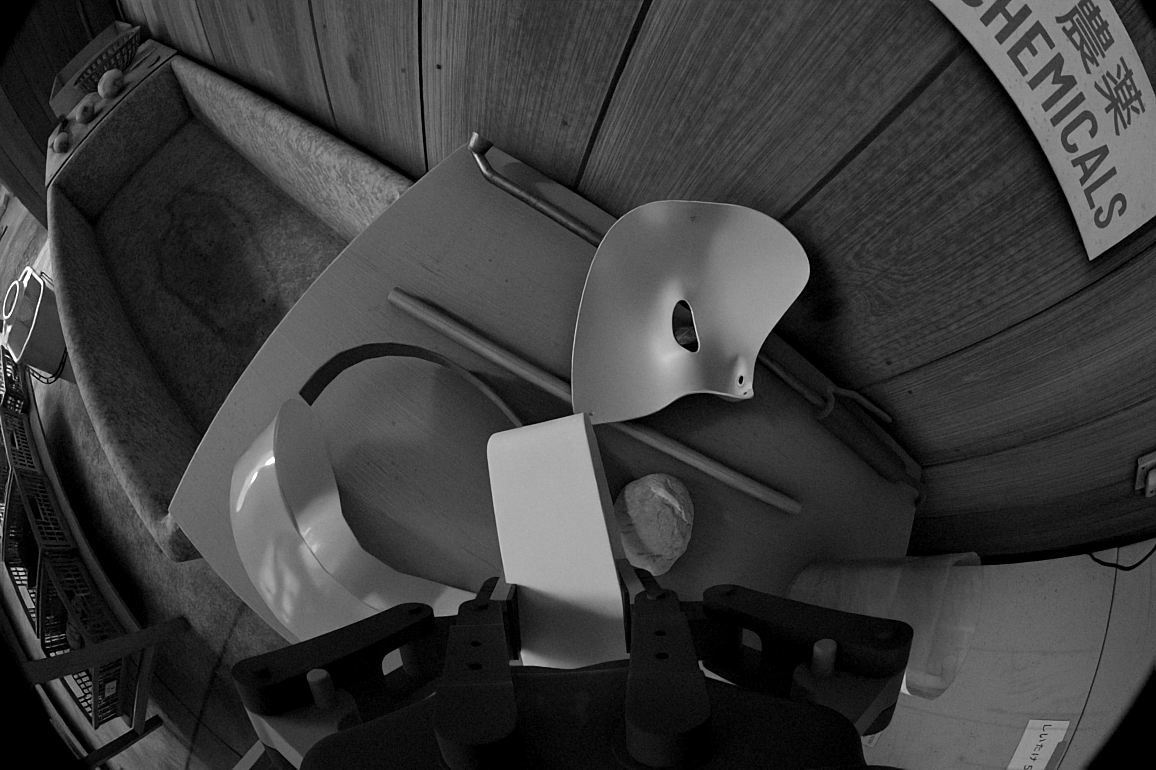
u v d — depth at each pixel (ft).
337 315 0.704
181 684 1.143
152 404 0.990
